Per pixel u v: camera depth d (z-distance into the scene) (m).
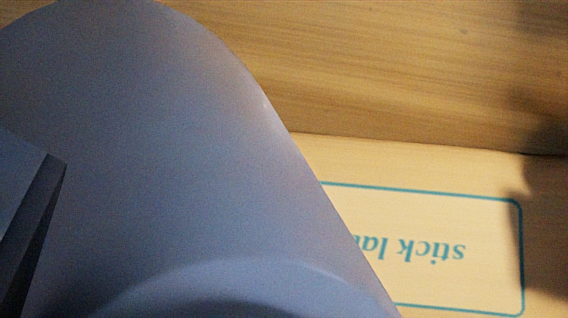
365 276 0.113
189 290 0.101
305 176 0.134
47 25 0.162
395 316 0.109
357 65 0.577
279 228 0.110
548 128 0.585
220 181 0.116
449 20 0.558
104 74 0.143
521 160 0.587
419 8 0.556
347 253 0.115
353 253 0.118
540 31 0.556
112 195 0.115
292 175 0.128
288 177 0.126
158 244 0.105
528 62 0.566
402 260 0.552
